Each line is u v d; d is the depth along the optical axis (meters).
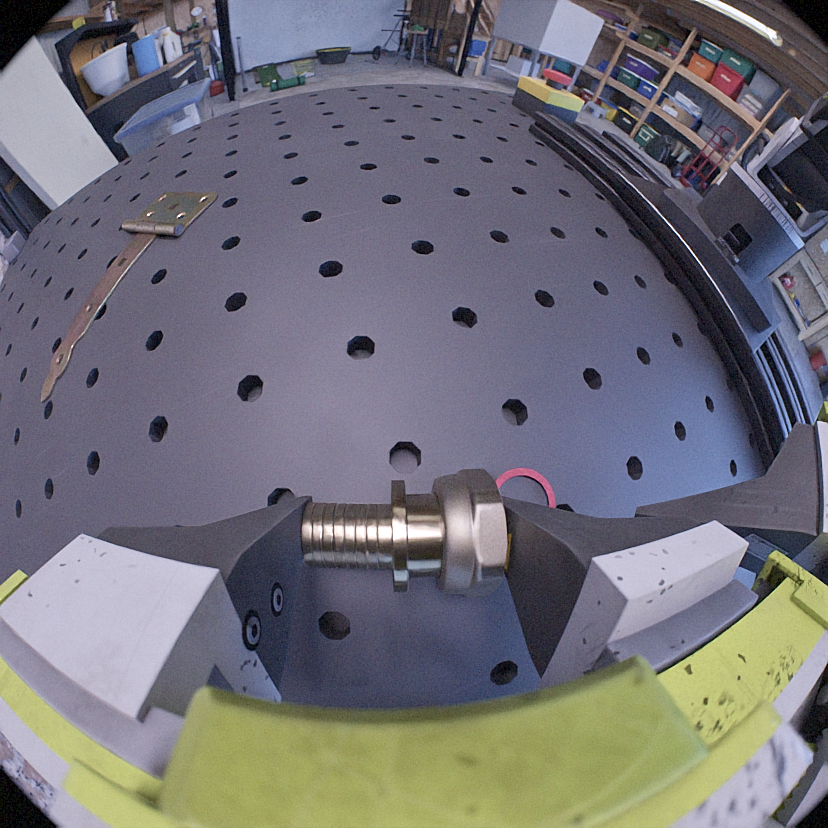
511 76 3.228
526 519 0.071
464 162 0.197
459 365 0.137
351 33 2.433
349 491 0.115
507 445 0.130
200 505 0.104
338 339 0.133
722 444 0.153
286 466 0.114
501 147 0.219
